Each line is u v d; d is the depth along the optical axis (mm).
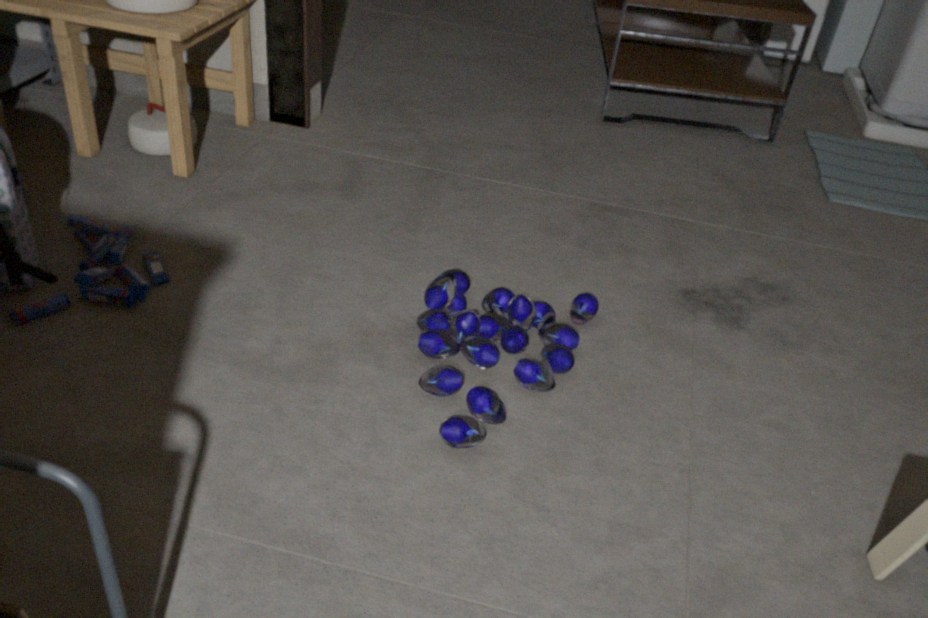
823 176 2657
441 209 2258
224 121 2576
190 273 1898
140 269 1891
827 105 3239
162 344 1686
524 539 1375
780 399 1738
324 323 1795
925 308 2089
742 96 2770
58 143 2349
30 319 1698
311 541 1329
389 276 1968
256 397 1587
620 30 2672
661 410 1673
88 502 866
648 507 1459
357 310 1846
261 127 2568
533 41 3526
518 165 2529
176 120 2166
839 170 2716
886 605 1339
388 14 3633
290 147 2475
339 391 1624
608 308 1950
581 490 1476
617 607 1286
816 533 1448
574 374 1738
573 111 2928
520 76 3163
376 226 2150
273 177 2311
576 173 2523
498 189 2387
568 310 1927
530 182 2443
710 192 2508
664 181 2539
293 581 1266
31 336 1666
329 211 2189
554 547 1367
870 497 1532
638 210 2367
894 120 3003
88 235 1940
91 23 2055
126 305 1773
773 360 1847
